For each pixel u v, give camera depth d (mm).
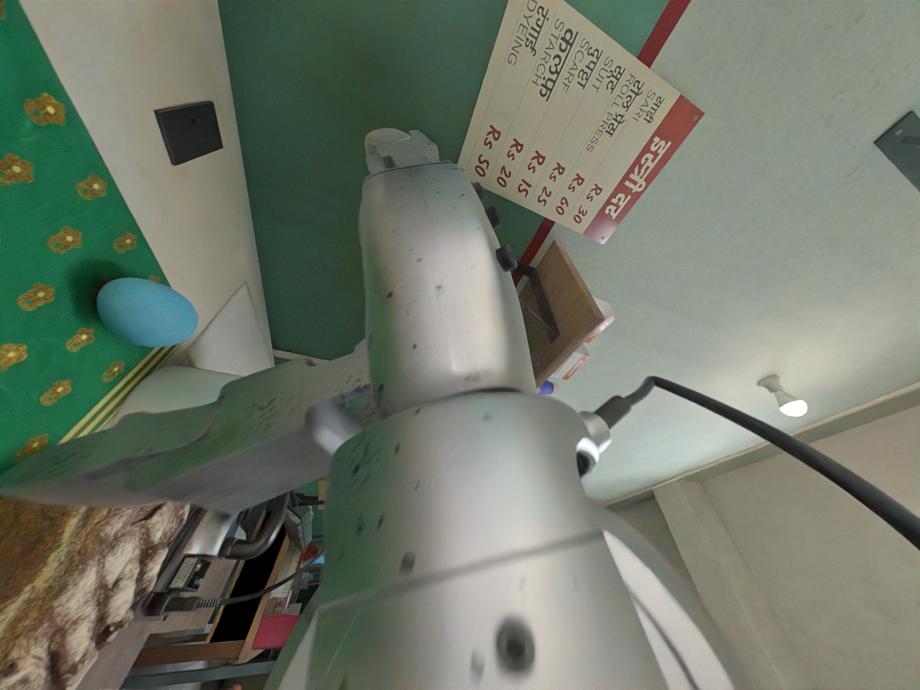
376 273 60
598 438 70
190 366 359
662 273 604
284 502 615
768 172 467
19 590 187
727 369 880
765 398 1027
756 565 1441
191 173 300
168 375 322
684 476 1627
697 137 426
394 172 78
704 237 547
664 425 1152
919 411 1122
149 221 268
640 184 467
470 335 54
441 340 54
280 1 313
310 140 406
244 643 1199
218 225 361
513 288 66
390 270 59
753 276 622
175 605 465
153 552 239
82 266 222
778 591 1350
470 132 405
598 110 393
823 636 1200
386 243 61
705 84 382
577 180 458
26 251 188
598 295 640
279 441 61
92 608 206
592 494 1866
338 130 399
